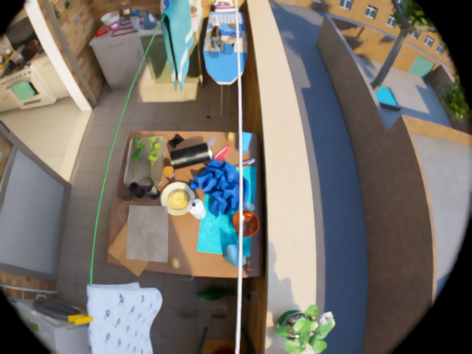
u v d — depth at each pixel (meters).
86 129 2.429
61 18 1.501
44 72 2.101
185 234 1.076
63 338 0.824
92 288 0.307
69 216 1.958
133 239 1.050
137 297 0.449
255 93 1.659
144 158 1.255
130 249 1.027
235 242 1.056
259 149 1.282
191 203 1.038
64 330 0.871
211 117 2.452
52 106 2.649
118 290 0.385
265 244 1.092
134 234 1.062
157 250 1.032
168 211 1.107
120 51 2.114
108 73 2.390
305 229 0.964
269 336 0.750
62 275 1.672
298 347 0.548
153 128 2.413
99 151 2.293
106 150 2.298
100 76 2.627
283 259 0.908
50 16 1.301
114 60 2.220
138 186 1.077
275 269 0.889
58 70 1.887
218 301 1.668
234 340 1.273
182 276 1.764
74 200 2.037
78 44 1.958
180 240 1.062
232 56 1.680
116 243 1.032
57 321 0.936
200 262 1.016
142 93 2.652
